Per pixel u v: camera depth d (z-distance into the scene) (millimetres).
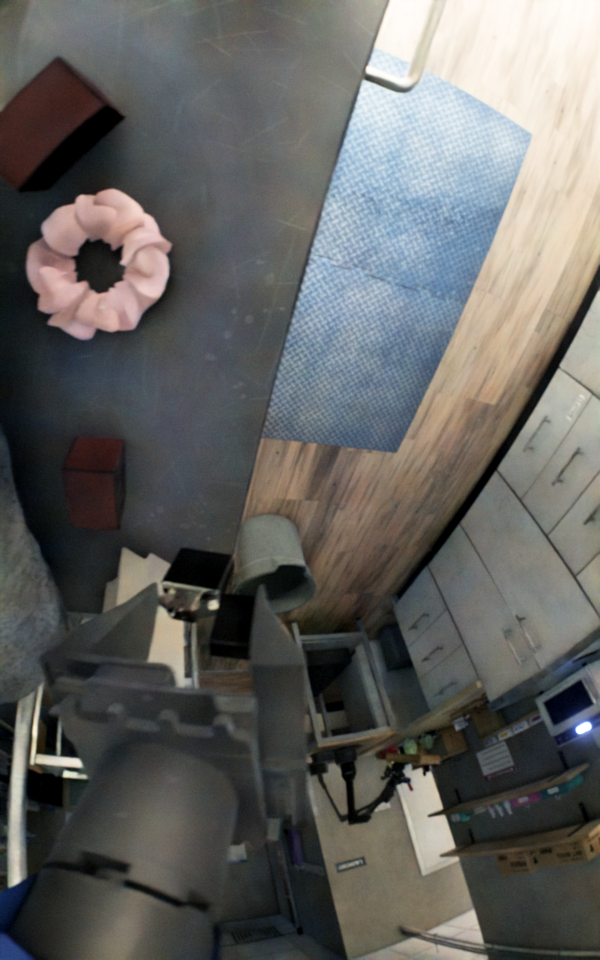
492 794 1722
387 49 566
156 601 207
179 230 239
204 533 456
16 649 289
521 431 1372
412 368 1217
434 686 1710
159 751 110
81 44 127
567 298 1116
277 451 1361
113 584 476
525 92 632
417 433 1424
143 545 451
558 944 786
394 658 2367
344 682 2652
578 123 681
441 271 1003
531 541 1285
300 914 2676
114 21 121
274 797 136
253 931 2612
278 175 225
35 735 1031
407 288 1028
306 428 1305
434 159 776
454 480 1648
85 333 256
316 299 1012
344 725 3566
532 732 1608
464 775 1988
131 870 63
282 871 3387
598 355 1024
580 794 1197
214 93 176
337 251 928
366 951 1715
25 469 344
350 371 1187
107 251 237
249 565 1378
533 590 1245
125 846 70
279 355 325
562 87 604
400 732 1856
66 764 982
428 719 1670
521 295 1093
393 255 955
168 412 340
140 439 352
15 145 135
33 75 131
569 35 468
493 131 718
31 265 212
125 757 105
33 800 2798
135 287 241
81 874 57
